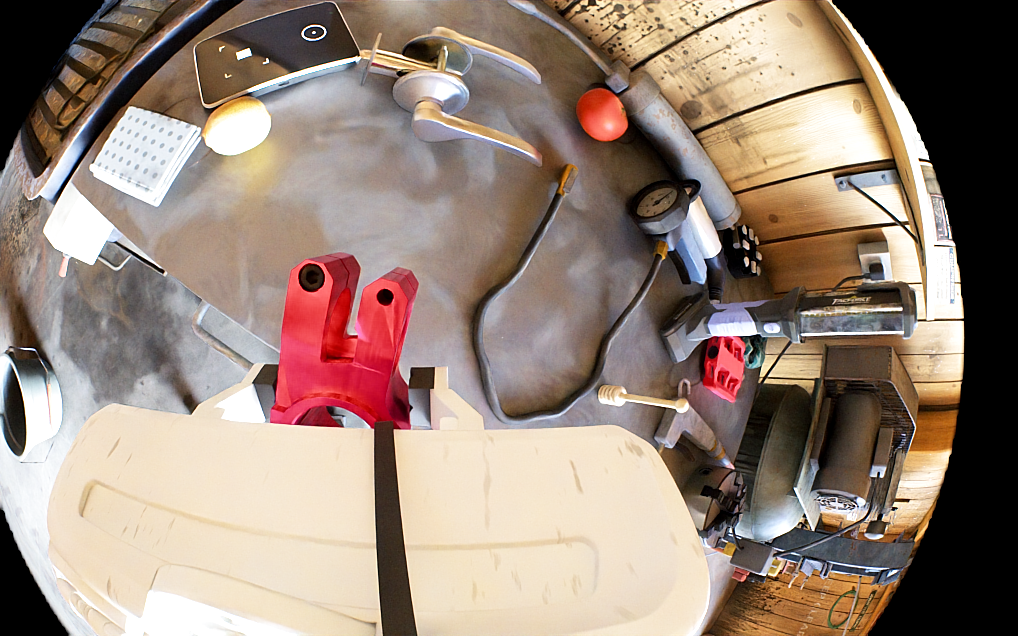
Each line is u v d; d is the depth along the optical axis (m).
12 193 0.389
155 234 0.221
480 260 0.337
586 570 0.069
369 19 0.288
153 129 0.193
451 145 0.326
